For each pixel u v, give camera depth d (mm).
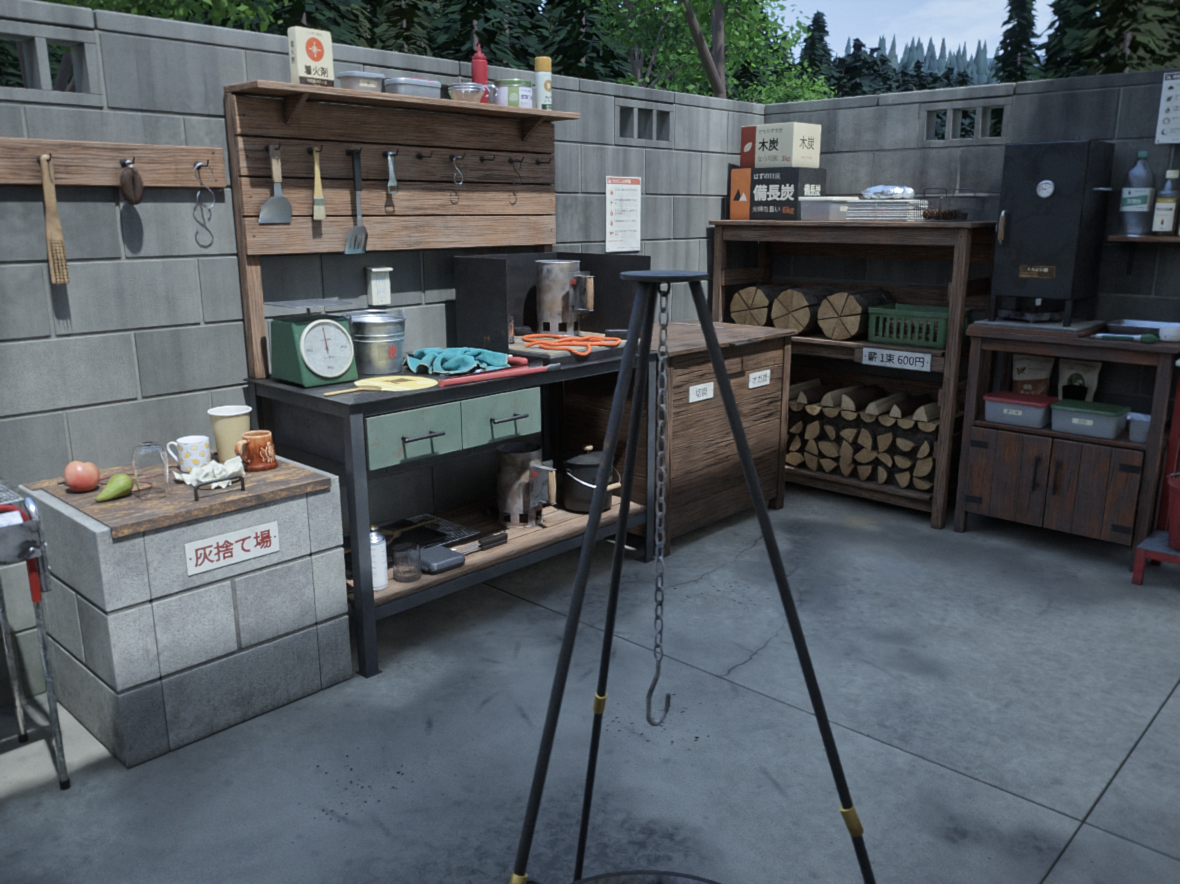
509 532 3258
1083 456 3508
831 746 1053
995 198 3973
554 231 3638
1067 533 3899
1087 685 2652
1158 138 3531
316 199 2850
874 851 1966
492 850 1970
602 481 954
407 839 2005
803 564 3561
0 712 2515
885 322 4028
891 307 4200
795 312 4257
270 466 2586
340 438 2657
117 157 2507
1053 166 3456
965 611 3142
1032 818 2072
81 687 2392
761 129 4316
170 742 2320
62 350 2506
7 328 2404
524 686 2650
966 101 3984
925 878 1887
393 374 2944
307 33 2722
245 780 2213
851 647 2884
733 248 4642
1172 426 3430
